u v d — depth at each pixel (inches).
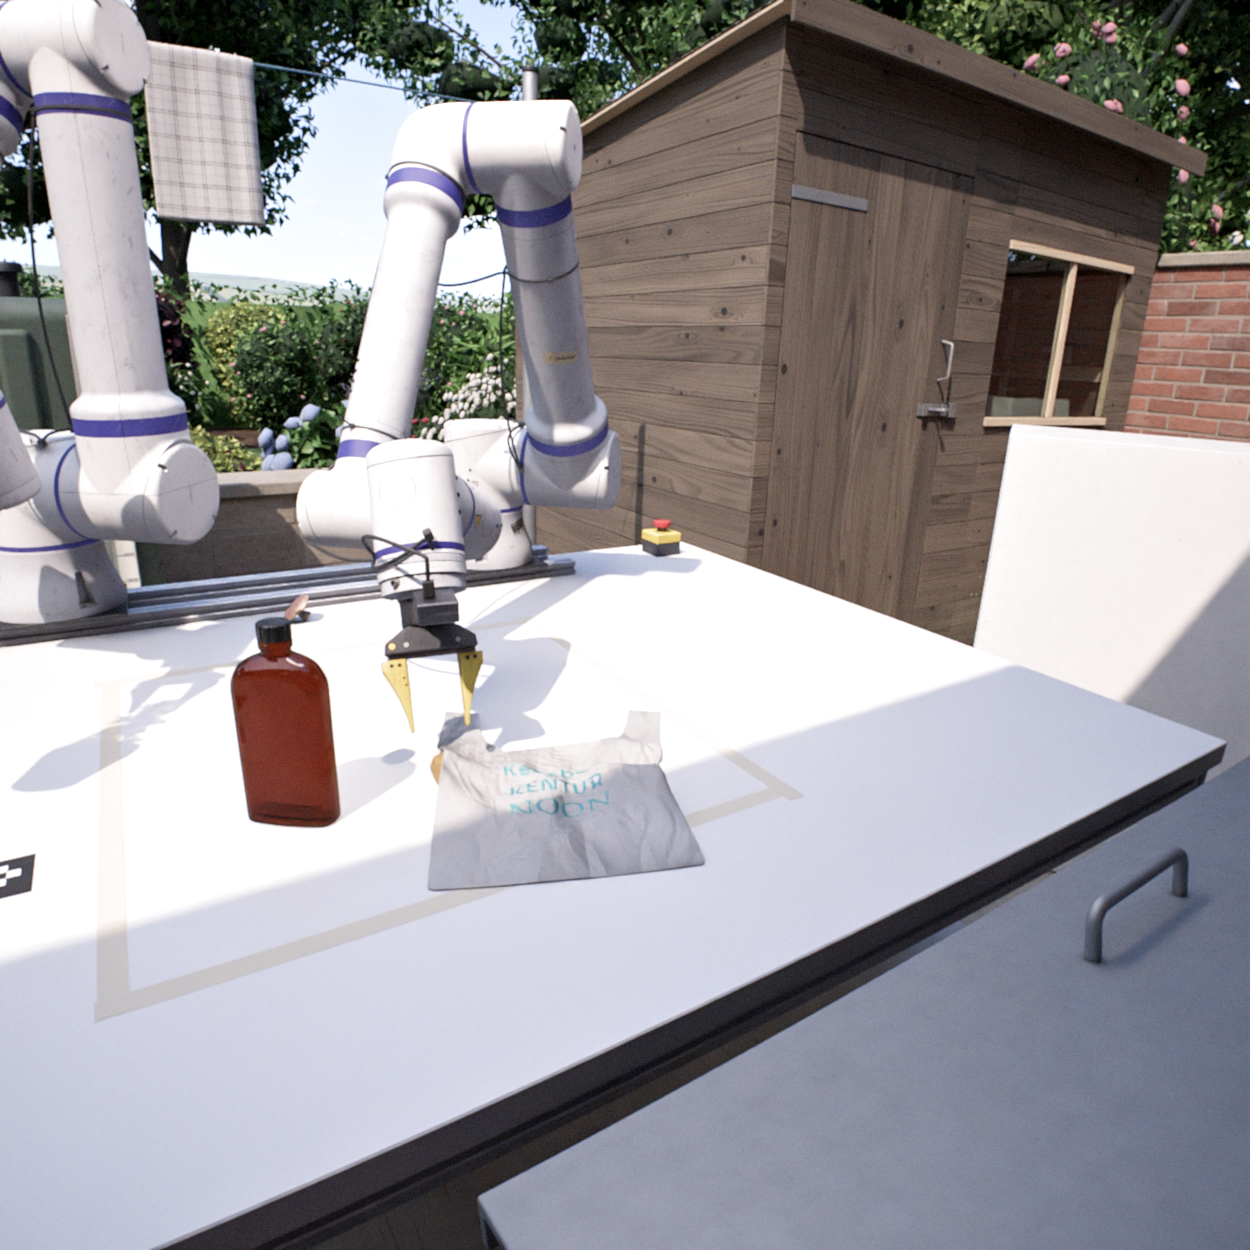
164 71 66.24
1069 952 22.77
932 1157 16.12
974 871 30.17
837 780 36.51
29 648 48.08
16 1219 16.40
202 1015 22.21
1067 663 72.81
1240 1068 17.50
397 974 24.15
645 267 115.22
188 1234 16.46
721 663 50.01
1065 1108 17.01
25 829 30.24
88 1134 18.48
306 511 39.92
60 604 48.64
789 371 100.96
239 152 70.82
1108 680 71.63
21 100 40.83
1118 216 131.00
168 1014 22.16
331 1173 18.04
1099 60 178.96
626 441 125.95
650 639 53.76
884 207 101.99
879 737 40.85
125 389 44.53
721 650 52.22
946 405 118.29
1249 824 29.53
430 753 37.60
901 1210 14.94
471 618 56.61
